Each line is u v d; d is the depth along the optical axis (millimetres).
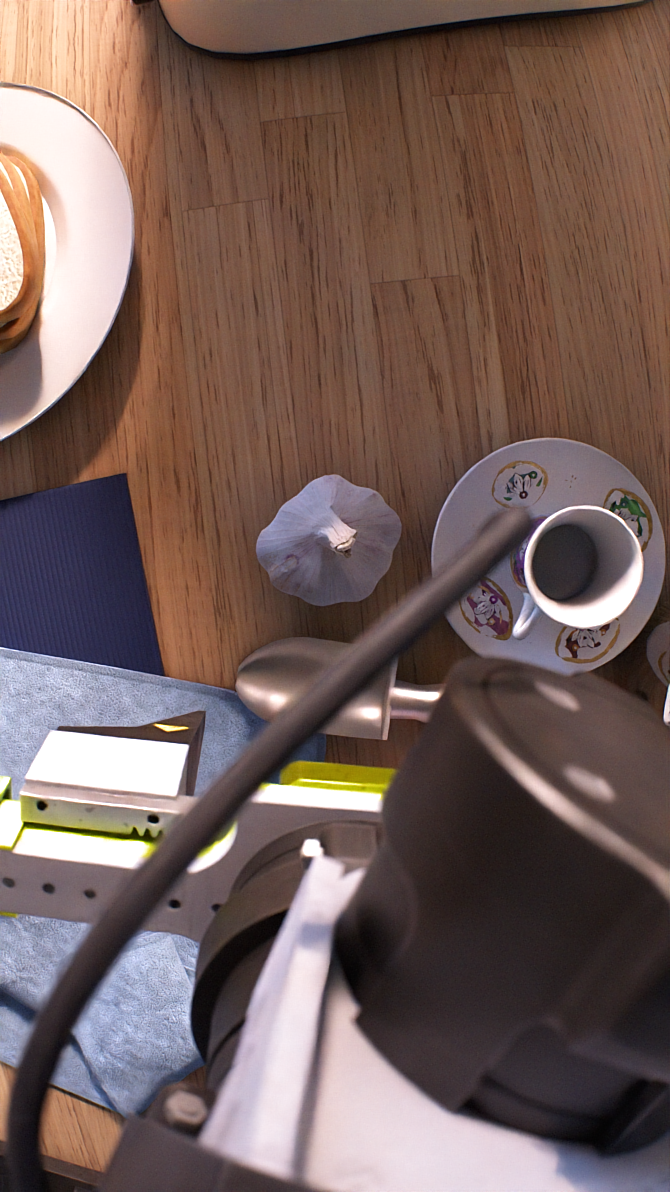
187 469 435
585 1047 86
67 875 209
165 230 422
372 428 430
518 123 410
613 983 85
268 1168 72
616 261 416
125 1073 453
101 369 430
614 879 88
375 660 102
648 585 424
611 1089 97
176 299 425
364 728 431
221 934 176
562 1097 97
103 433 434
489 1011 95
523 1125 99
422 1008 100
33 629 441
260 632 442
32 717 444
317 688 100
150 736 254
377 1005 104
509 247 418
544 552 424
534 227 416
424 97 410
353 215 418
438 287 421
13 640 442
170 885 93
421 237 418
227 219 420
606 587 379
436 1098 98
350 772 217
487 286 420
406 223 418
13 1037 471
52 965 456
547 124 409
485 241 418
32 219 400
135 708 442
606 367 423
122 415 433
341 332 425
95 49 410
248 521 436
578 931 90
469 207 416
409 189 416
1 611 441
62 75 412
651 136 407
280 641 434
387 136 413
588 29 401
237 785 95
